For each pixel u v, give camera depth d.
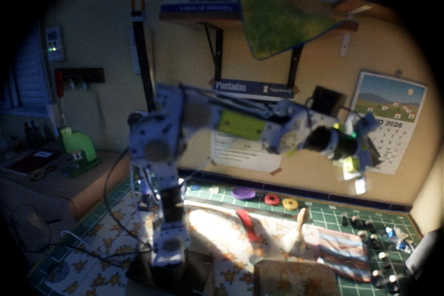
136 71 0.763
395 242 0.625
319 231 0.671
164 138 0.310
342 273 0.530
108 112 0.911
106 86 0.850
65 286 0.463
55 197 0.665
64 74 0.854
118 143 0.982
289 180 0.858
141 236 0.634
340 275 0.537
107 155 0.942
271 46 0.424
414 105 0.600
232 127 0.332
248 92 0.728
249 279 0.528
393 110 0.628
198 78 0.747
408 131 0.644
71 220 0.692
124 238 0.622
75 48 0.796
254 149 0.827
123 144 0.978
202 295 0.471
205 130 0.840
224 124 0.326
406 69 0.564
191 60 0.722
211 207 0.768
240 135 0.343
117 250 0.581
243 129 0.339
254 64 0.680
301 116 0.352
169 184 0.361
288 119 0.369
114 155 0.945
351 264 0.558
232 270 0.550
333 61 0.617
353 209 0.787
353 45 0.580
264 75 0.690
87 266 0.524
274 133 0.364
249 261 0.573
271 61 0.663
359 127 0.387
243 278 0.530
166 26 0.683
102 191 0.810
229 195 0.837
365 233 0.674
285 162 0.823
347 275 0.527
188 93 0.348
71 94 0.913
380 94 0.618
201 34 0.672
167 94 0.287
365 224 0.713
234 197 0.820
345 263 0.562
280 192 0.884
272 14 0.393
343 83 0.639
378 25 0.532
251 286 0.511
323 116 0.364
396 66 0.570
